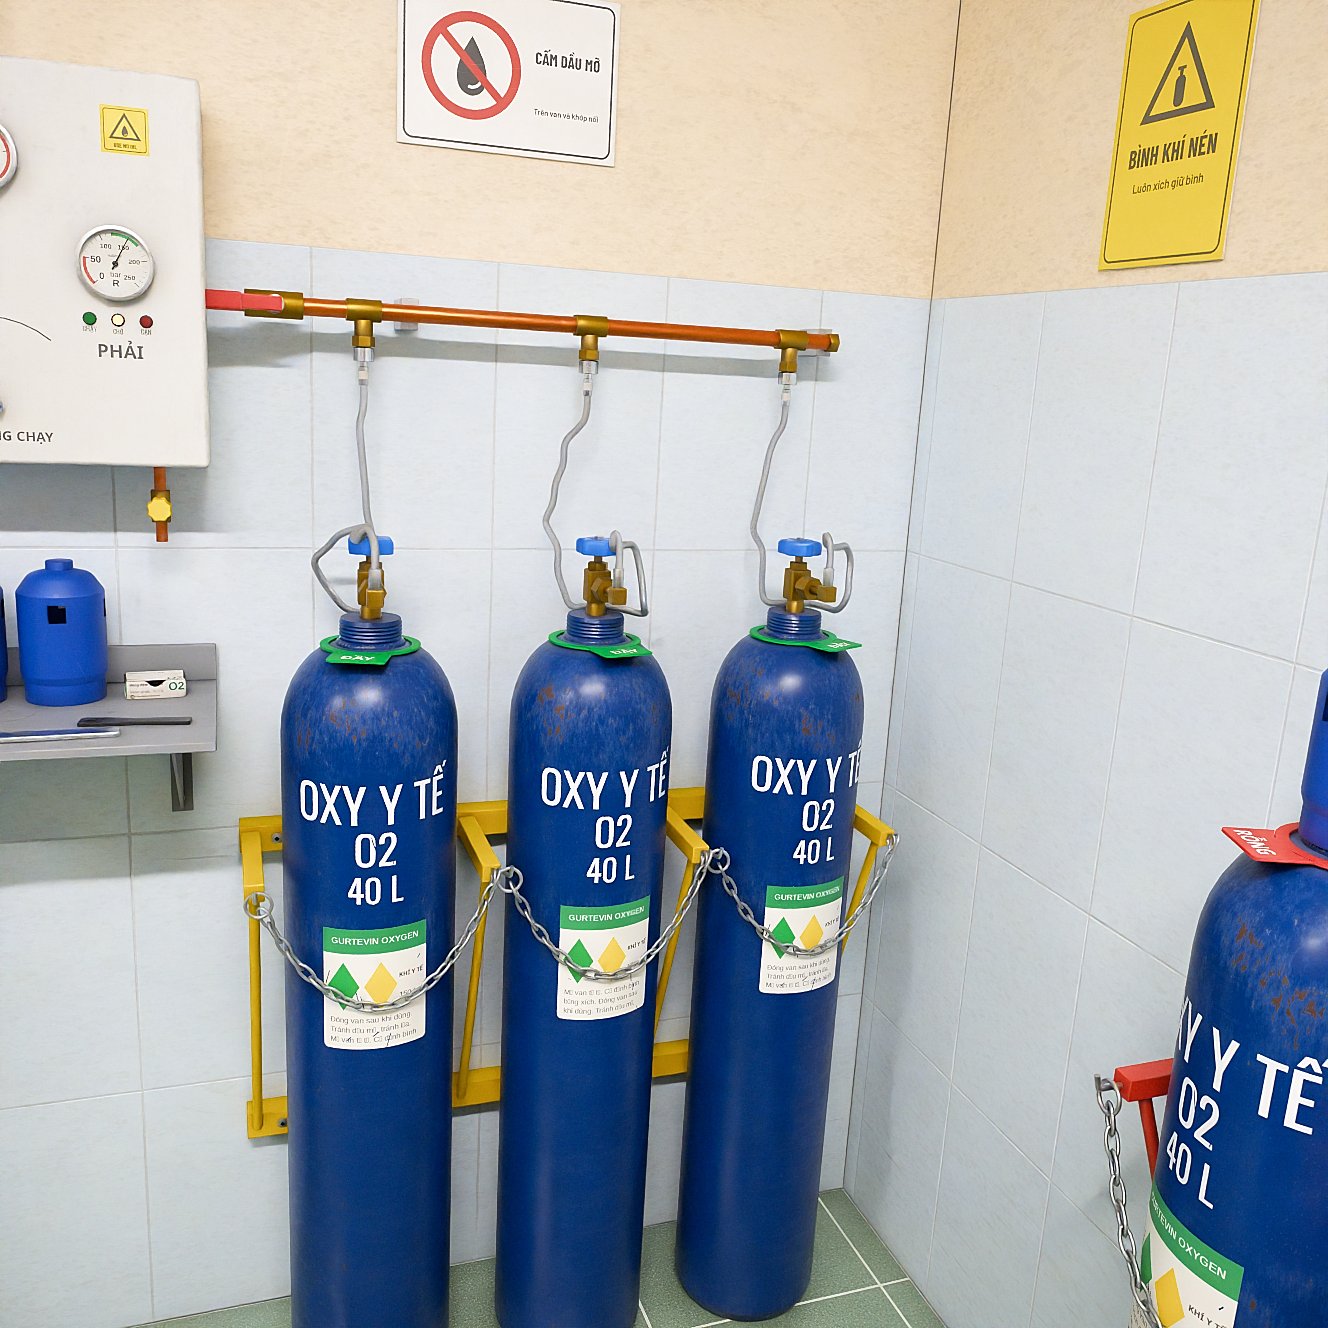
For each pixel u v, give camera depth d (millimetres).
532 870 1653
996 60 1732
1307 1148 976
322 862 1524
